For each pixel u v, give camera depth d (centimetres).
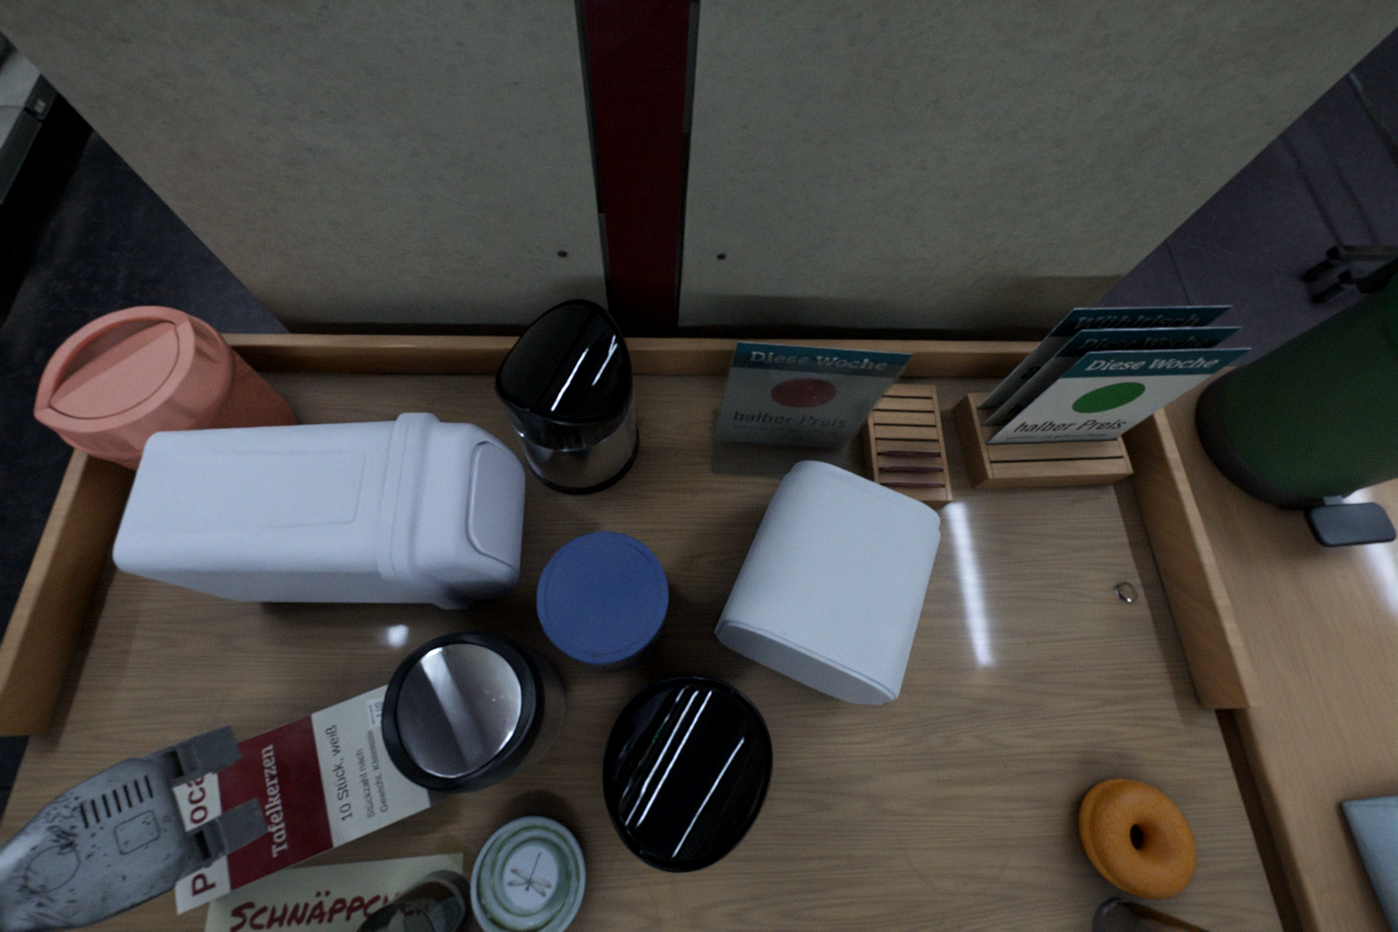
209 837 42.8
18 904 35.9
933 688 63.8
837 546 53.2
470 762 43.8
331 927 53.9
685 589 66.3
